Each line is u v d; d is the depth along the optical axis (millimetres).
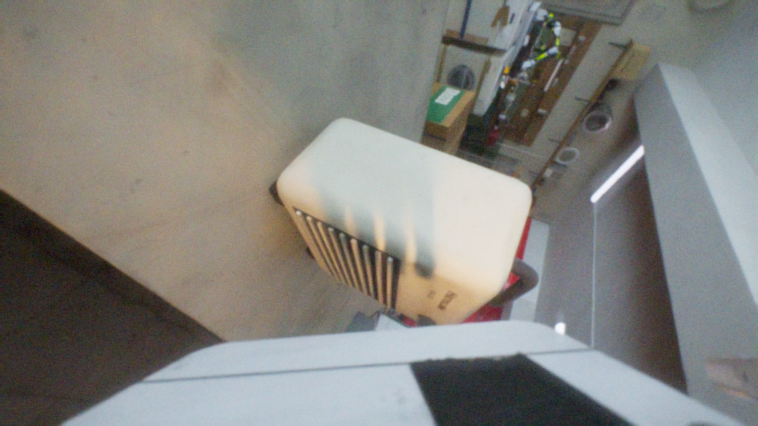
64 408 1102
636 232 3544
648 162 3170
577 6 4174
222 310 297
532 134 5767
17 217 764
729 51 3393
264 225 300
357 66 331
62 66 124
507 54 2845
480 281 201
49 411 1055
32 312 882
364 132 281
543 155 5974
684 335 1827
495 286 202
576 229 5374
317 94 287
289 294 425
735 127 2778
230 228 257
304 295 479
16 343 879
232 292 299
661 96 3573
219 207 235
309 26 240
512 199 234
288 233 350
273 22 208
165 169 183
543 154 5960
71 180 143
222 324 307
